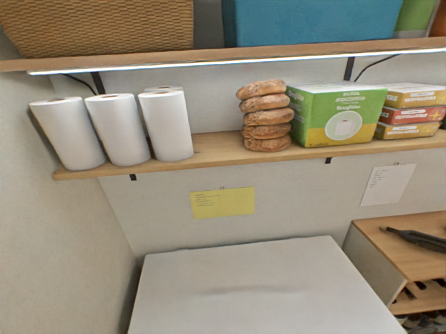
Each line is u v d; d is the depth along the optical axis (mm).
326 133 696
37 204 634
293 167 1077
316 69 835
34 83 689
